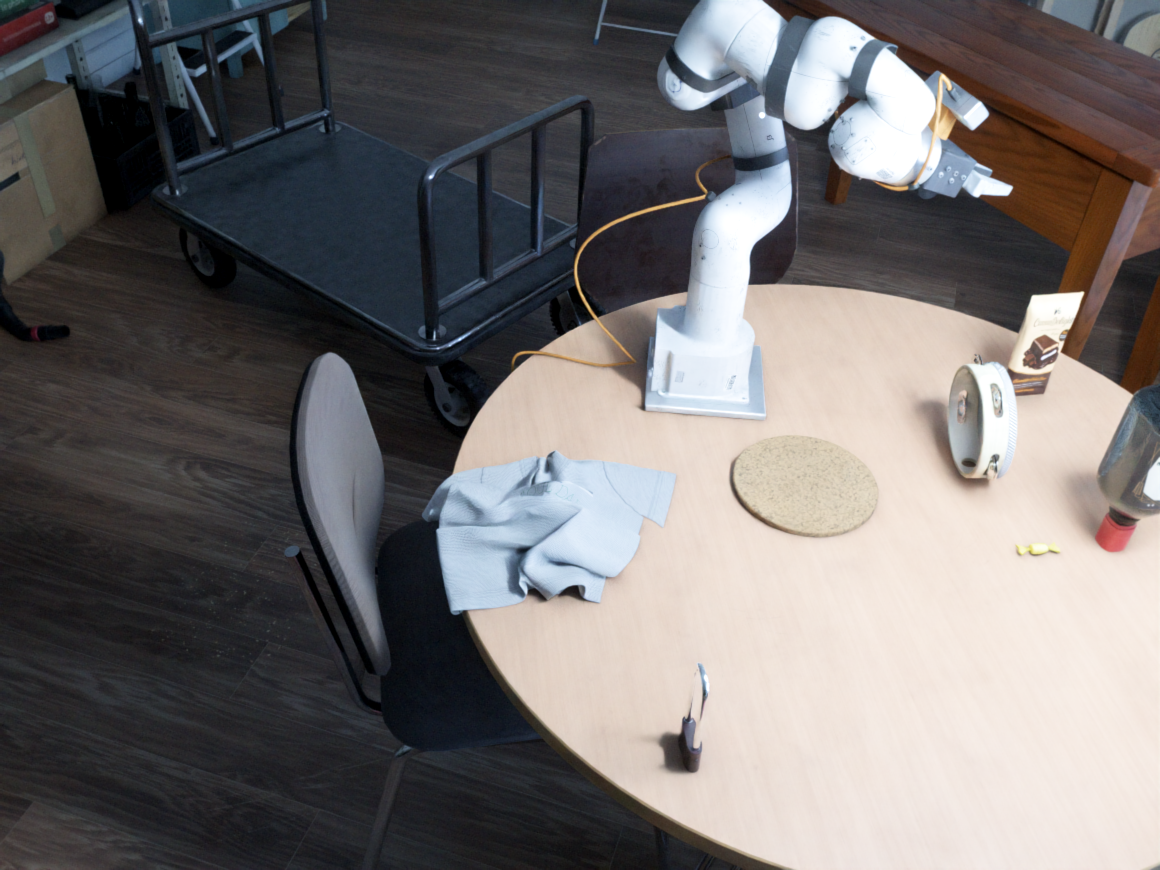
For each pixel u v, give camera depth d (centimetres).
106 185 346.5
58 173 311.3
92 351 281.7
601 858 181.2
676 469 145.4
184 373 276.2
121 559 227.4
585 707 115.9
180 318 294.5
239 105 398.8
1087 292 235.9
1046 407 159.1
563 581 125.6
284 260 264.2
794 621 126.1
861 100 123.0
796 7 290.6
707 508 140.0
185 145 356.4
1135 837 106.9
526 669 119.4
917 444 151.5
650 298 217.8
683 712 115.9
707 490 142.6
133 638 211.9
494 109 405.1
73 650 209.1
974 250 339.9
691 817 106.6
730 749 112.6
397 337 242.8
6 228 297.7
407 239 274.2
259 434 259.5
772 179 146.5
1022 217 245.9
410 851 180.7
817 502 140.2
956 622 127.0
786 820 106.7
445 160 220.5
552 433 150.1
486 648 121.4
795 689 118.8
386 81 420.7
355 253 268.0
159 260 316.3
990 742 114.6
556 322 287.3
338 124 322.8
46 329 278.8
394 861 179.3
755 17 124.5
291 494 244.3
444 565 130.0
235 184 292.2
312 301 256.6
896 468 147.4
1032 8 279.6
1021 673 121.7
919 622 126.8
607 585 129.2
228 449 254.9
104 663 207.1
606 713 115.4
